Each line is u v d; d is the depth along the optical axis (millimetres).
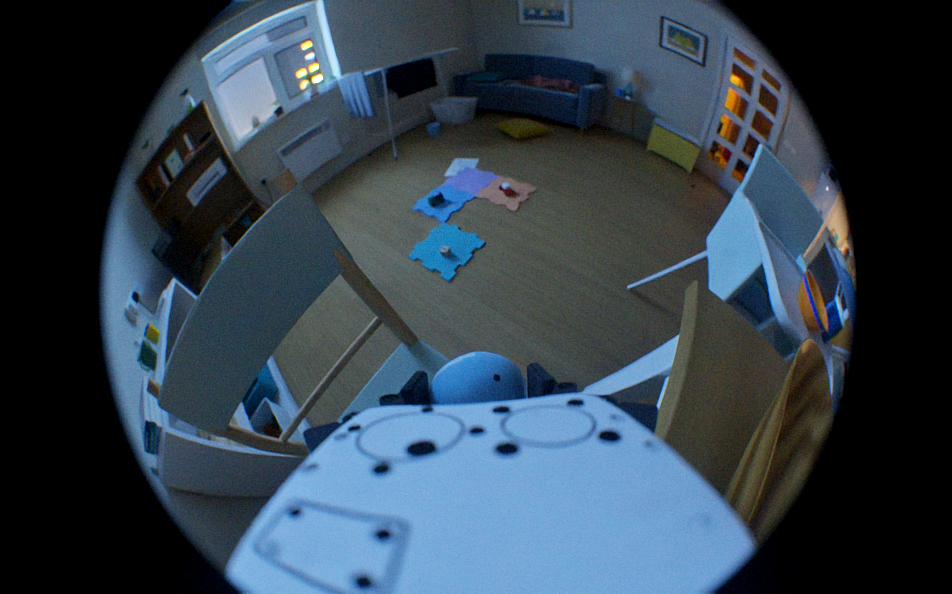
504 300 1030
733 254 297
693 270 1019
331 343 980
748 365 115
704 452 93
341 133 1769
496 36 1912
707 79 803
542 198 1393
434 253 1197
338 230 1426
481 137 2007
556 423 57
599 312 956
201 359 126
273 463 408
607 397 91
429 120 2535
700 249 1099
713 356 132
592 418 57
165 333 218
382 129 2128
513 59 1932
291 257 209
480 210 1365
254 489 327
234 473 259
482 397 124
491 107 2282
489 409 75
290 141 1328
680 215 1278
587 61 1666
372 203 1541
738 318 143
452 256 1175
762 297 311
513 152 1773
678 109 1403
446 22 1583
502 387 132
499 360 152
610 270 1067
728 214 342
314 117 1423
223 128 710
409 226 1347
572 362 857
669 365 200
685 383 127
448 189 1503
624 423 51
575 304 988
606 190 1427
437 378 138
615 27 1047
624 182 1489
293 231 200
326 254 248
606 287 1018
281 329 225
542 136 1967
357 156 2075
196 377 118
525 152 1765
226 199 1074
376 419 67
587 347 881
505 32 1804
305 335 1011
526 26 1602
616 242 1161
